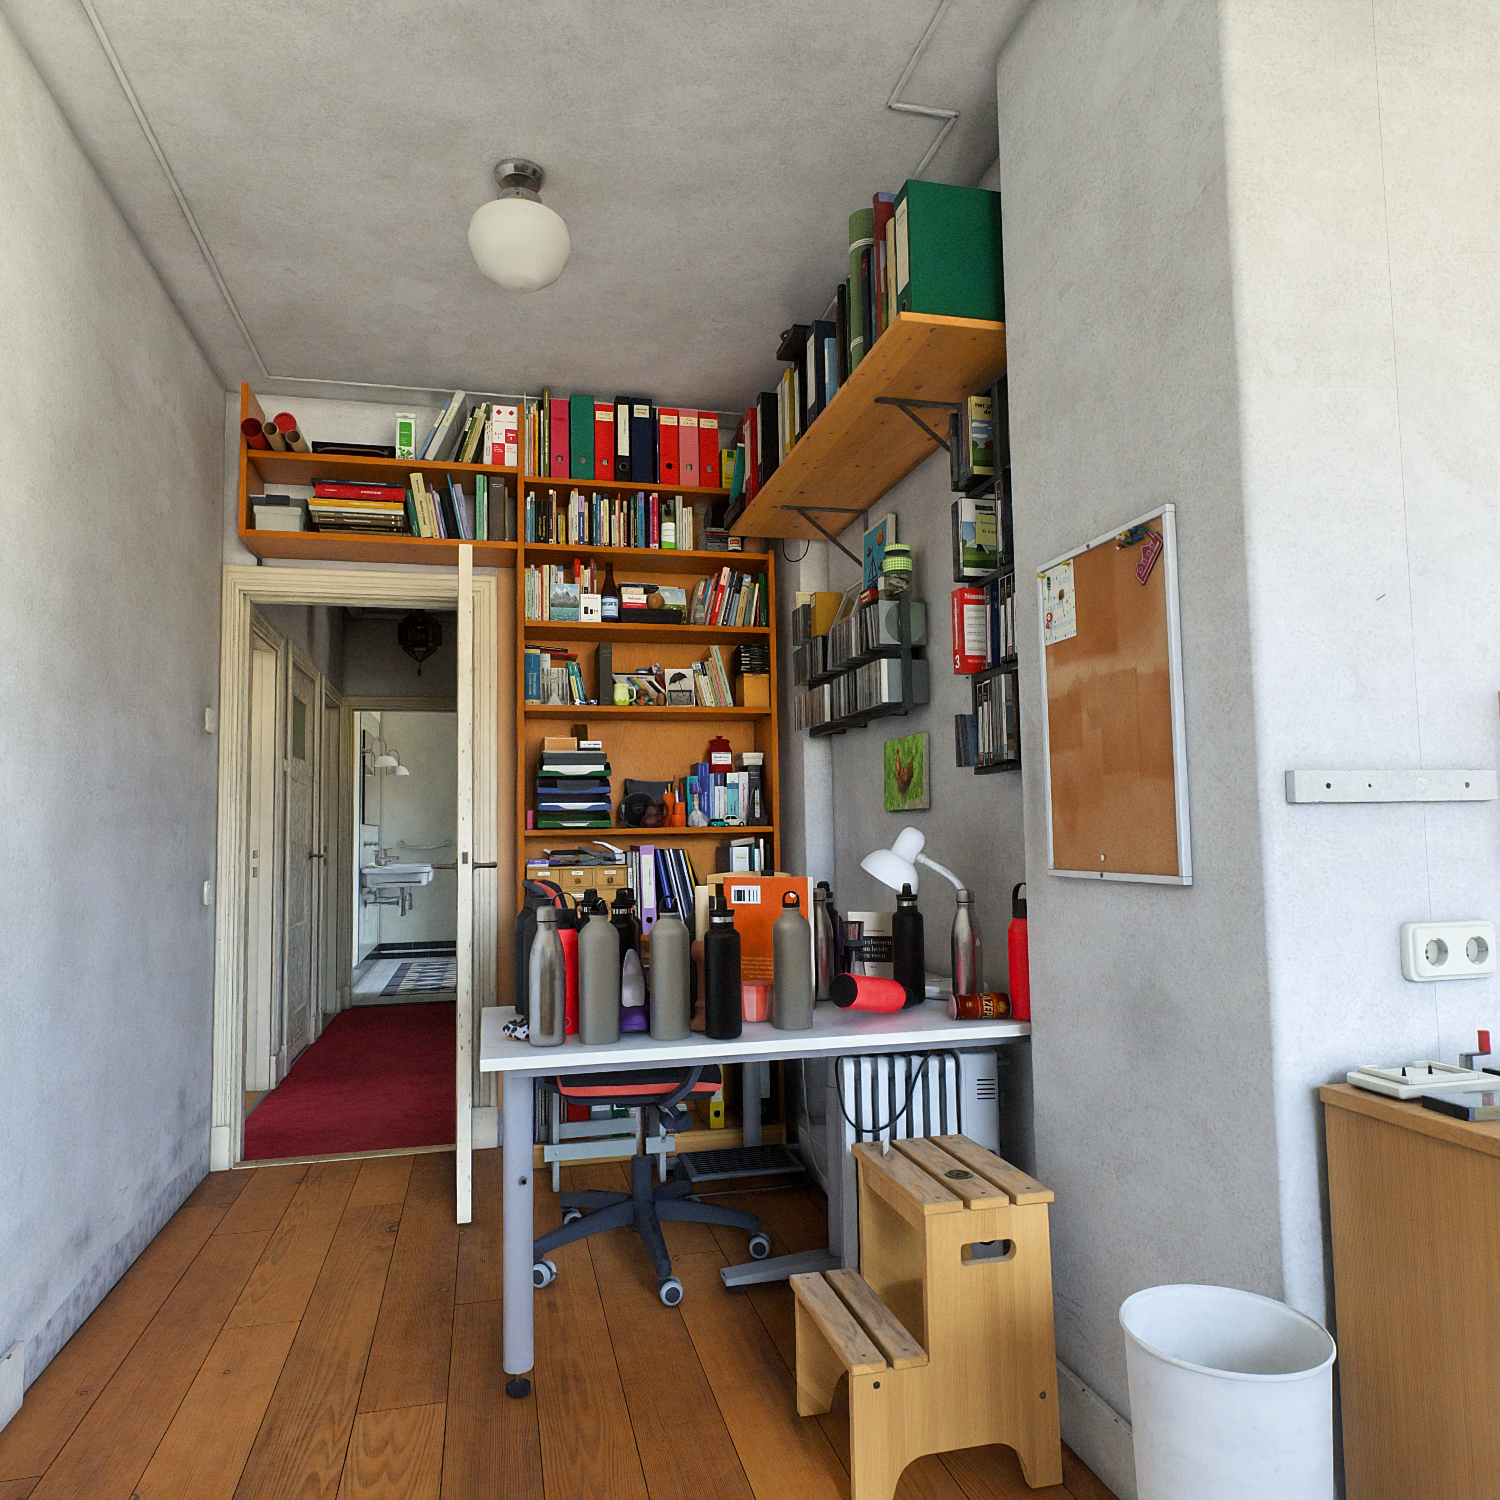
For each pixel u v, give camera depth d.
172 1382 2.217
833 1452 1.927
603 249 2.958
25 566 2.184
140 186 2.639
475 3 2.078
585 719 4.048
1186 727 1.633
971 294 2.269
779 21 2.137
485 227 2.496
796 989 2.133
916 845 2.570
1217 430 1.564
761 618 3.983
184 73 2.254
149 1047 2.984
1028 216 2.112
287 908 5.136
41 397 2.261
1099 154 1.867
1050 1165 2.027
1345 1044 1.470
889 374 2.437
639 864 3.806
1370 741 1.518
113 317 2.694
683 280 3.131
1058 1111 1.999
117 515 2.724
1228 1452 1.224
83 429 2.495
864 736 3.493
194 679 3.438
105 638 2.639
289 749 5.191
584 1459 1.918
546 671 3.798
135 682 2.864
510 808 3.978
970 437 2.418
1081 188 1.923
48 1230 2.300
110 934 2.676
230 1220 3.159
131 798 2.832
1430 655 1.553
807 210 2.789
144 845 2.940
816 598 3.613
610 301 3.247
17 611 2.147
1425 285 1.603
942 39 2.193
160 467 3.081
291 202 2.716
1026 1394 1.820
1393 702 1.532
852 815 3.608
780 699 4.110
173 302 3.207
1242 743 1.512
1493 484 1.605
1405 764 1.529
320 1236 3.020
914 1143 2.137
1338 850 1.491
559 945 2.031
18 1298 2.153
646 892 3.774
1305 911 1.471
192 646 3.414
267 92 2.316
